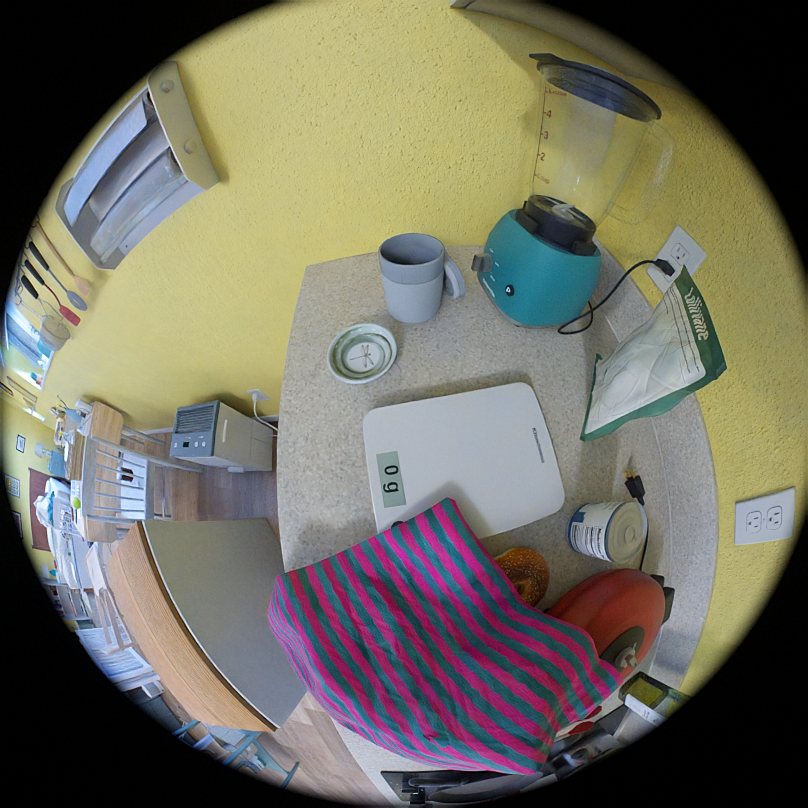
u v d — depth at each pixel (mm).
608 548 137
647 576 119
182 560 377
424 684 96
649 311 235
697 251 108
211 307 444
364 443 258
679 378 116
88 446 312
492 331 332
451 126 196
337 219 342
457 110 167
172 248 256
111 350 379
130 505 580
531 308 280
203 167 142
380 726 52
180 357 571
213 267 347
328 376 312
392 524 219
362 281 388
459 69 95
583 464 248
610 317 334
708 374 80
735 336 85
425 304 299
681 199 89
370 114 170
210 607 334
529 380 298
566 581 188
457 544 189
